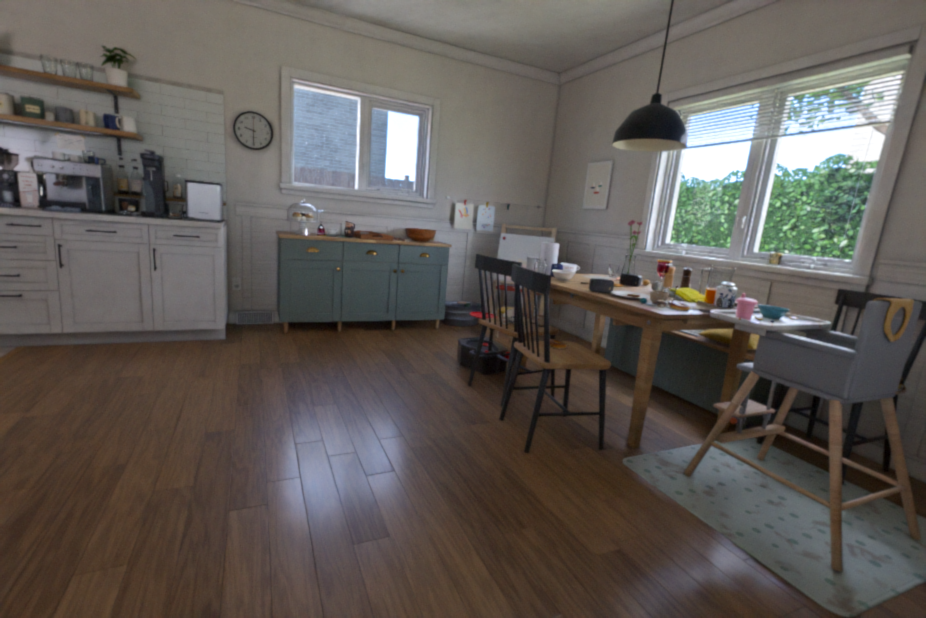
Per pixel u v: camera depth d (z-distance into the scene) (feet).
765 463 7.664
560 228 16.221
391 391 9.296
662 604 4.575
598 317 11.698
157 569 4.488
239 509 5.415
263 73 12.417
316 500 5.684
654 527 5.738
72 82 10.308
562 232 16.060
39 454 6.223
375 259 13.245
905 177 7.783
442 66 14.371
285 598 4.265
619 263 13.582
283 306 12.454
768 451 8.113
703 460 7.562
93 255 10.154
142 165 11.722
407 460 6.762
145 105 11.503
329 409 8.237
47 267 9.859
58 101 10.844
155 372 9.284
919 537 6.002
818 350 5.678
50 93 10.762
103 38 10.963
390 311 13.773
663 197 12.462
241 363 10.175
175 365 9.744
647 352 7.394
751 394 8.720
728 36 10.574
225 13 11.815
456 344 13.141
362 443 7.142
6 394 7.863
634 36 12.490
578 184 15.324
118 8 10.966
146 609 4.064
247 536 4.998
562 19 11.813
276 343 11.814
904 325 5.553
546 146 16.524
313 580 4.488
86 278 10.188
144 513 5.238
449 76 14.528
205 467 6.192
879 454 8.073
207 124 12.107
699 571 5.069
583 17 11.612
